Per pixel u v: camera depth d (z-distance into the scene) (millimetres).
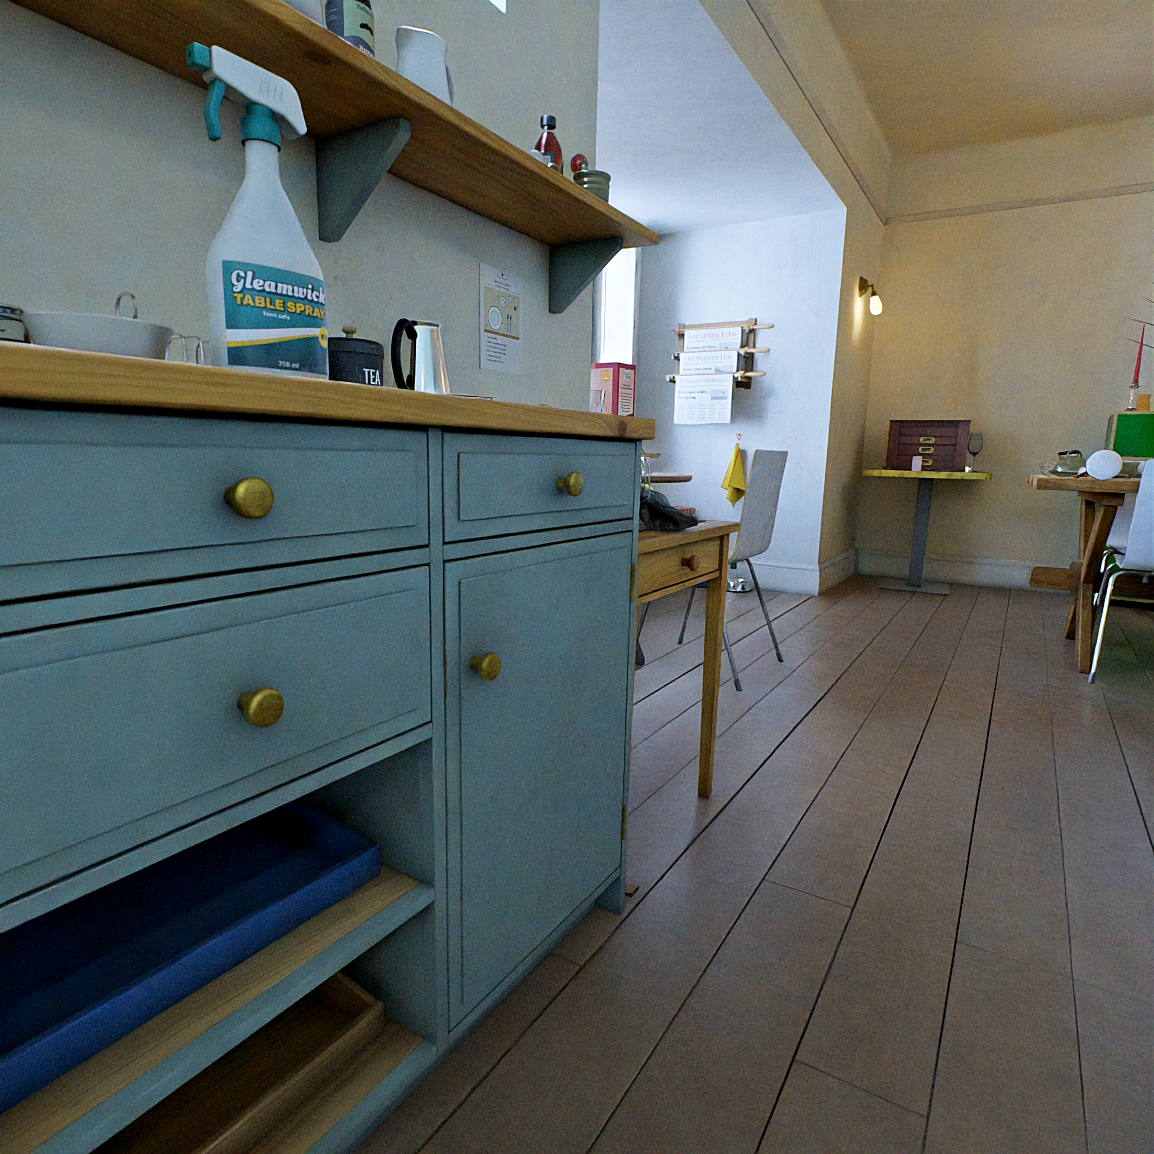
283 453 603
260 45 875
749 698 2478
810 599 4252
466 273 1473
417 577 759
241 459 572
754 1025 1051
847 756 2012
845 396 4484
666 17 2297
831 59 3445
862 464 5159
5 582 450
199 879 833
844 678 2730
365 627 701
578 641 1053
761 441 4418
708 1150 860
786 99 2976
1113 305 4315
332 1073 831
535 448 913
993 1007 1097
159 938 732
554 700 1015
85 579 488
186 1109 779
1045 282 4468
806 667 2862
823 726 2234
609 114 2962
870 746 2087
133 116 920
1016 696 2568
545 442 931
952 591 4629
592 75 1775
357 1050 862
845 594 4437
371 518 692
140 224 941
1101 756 2055
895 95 3949
